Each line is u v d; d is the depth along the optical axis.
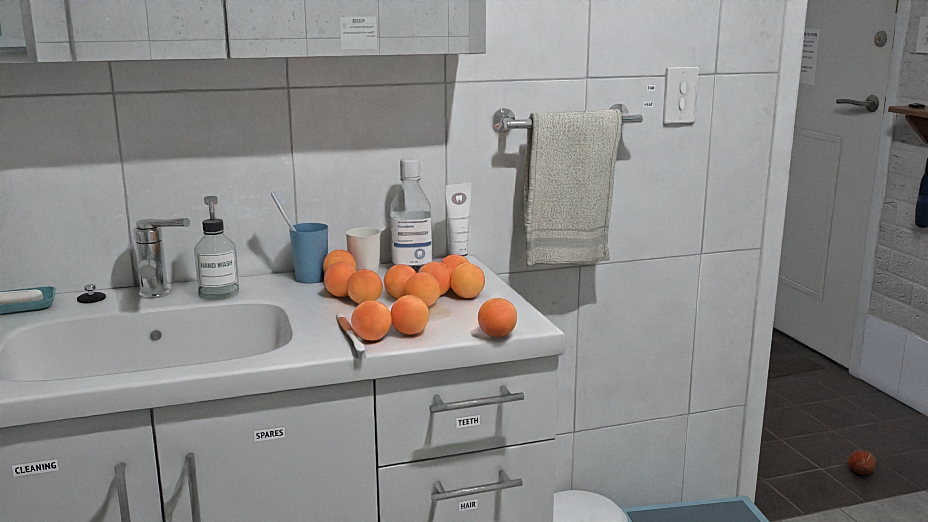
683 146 1.880
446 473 1.398
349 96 1.632
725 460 2.161
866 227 3.143
